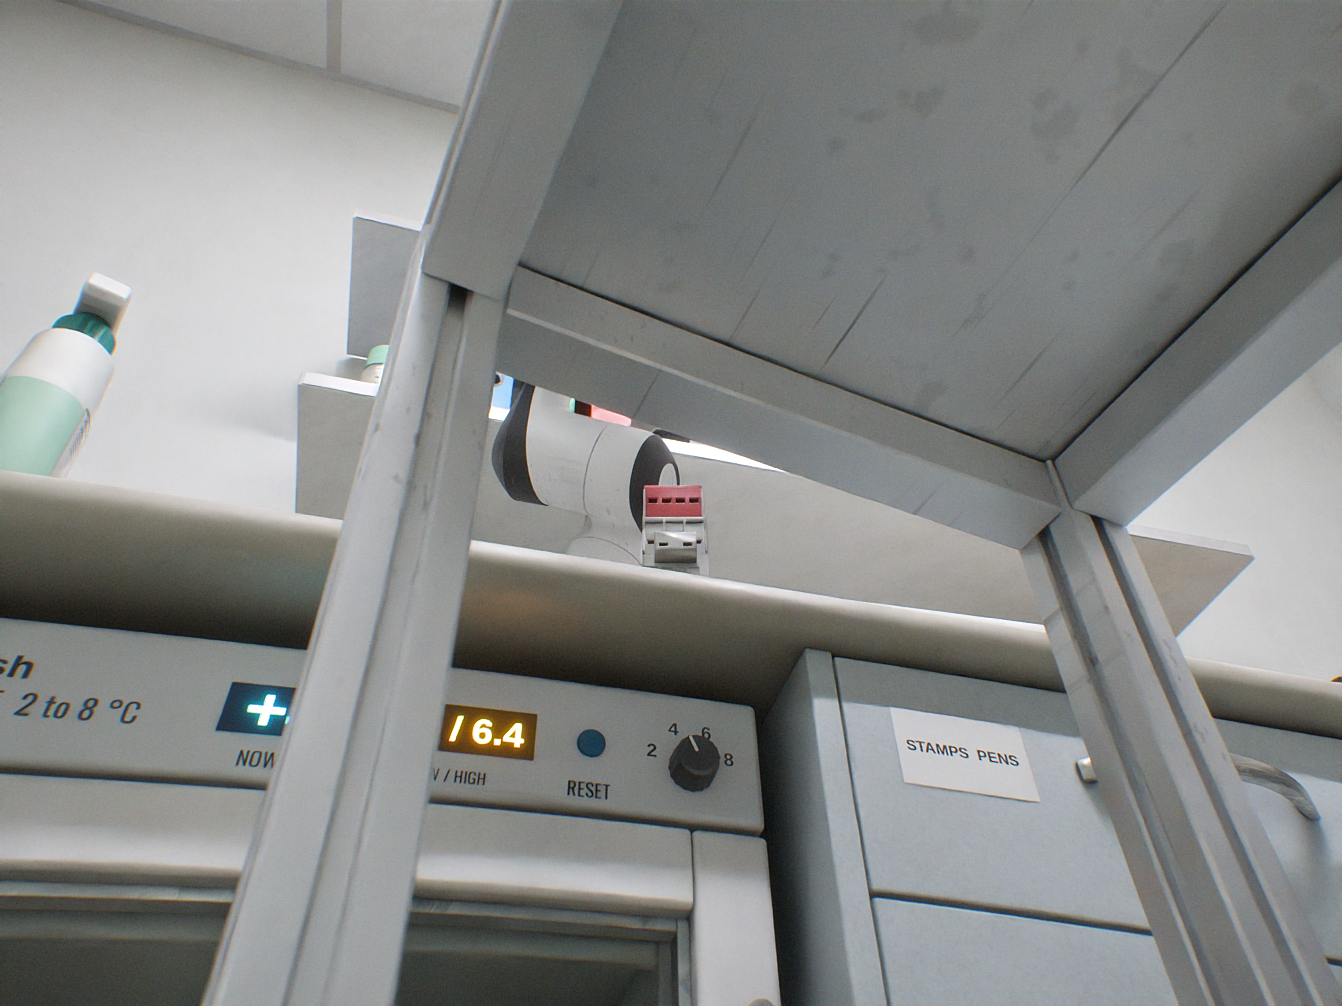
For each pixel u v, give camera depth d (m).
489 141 0.422
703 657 0.688
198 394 1.478
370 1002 0.273
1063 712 0.705
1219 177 0.487
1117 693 0.509
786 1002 0.623
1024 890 0.608
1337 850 0.690
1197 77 0.456
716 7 0.428
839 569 1.446
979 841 0.621
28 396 0.677
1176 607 1.517
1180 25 0.441
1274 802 0.702
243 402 1.490
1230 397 0.525
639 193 0.481
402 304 0.484
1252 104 0.465
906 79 0.450
